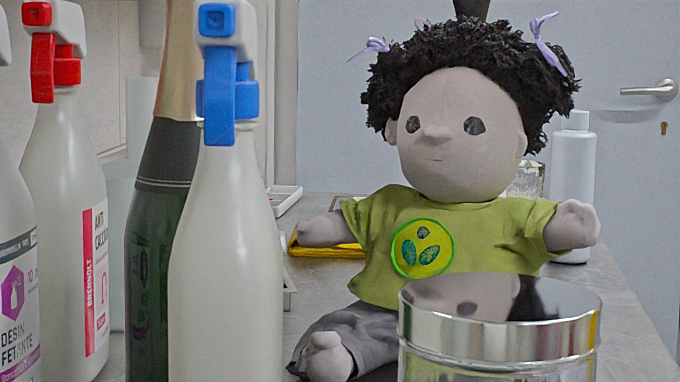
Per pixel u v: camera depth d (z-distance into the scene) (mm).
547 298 609
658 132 2660
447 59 863
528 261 848
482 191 851
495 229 844
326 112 2709
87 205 784
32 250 713
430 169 842
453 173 837
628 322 1002
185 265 544
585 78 2652
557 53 833
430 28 871
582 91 2657
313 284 1122
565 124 1219
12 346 685
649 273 2714
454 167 835
